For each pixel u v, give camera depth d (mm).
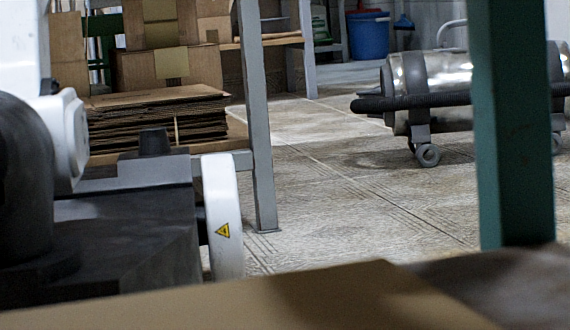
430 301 634
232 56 4530
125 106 1944
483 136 870
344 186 2363
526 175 854
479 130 877
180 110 1974
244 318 634
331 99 4146
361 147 2892
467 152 2664
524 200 857
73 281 1064
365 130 3212
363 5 6299
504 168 849
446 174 2397
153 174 1543
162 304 677
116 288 1060
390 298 648
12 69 1316
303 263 1739
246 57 1926
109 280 1058
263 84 1940
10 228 1059
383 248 1789
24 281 1050
